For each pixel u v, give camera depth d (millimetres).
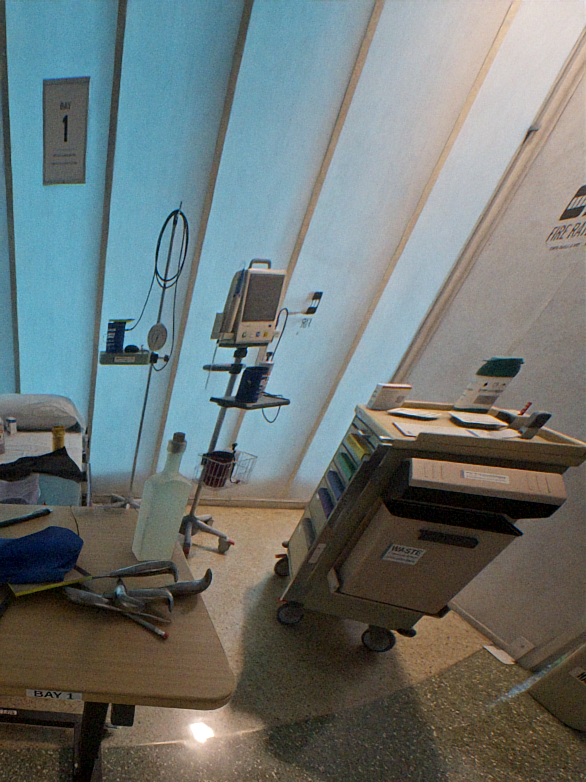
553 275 1547
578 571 1421
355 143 1680
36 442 1941
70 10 1527
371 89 1581
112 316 2186
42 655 430
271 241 1914
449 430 1218
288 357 2234
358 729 1341
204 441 2603
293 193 1798
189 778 1203
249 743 1300
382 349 2164
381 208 1802
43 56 1608
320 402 2373
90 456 2753
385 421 1342
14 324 2257
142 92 1645
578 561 1422
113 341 1954
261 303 1606
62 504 1307
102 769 1228
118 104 1672
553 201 1562
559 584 1474
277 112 1645
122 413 2534
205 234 1920
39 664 419
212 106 1651
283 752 1272
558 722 1359
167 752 1275
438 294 1981
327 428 2470
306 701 1439
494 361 1296
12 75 1649
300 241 1901
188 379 2361
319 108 1627
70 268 2062
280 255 1945
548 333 1553
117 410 2524
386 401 1478
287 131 1677
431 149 1670
